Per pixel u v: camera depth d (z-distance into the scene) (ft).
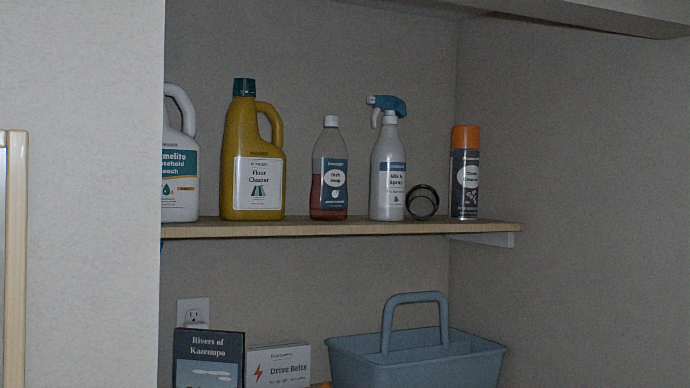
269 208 4.389
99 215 2.228
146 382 2.325
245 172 4.314
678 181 3.899
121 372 2.284
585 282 4.482
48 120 2.144
